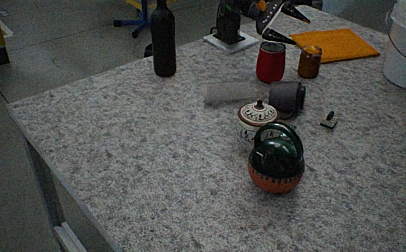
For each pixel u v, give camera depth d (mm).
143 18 3400
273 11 1223
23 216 1795
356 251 810
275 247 815
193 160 1019
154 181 958
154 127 1126
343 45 1526
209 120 1155
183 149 1052
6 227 1746
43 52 3043
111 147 1055
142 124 1136
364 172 993
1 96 2559
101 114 1171
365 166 1010
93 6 3796
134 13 3674
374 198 925
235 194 929
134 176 971
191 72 1372
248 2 1220
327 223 866
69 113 1173
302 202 912
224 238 831
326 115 1140
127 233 837
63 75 2777
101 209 888
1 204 1849
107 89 1279
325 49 1489
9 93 2588
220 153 1042
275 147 880
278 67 1277
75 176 968
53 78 2744
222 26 1533
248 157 932
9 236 1709
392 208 902
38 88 2640
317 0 3661
